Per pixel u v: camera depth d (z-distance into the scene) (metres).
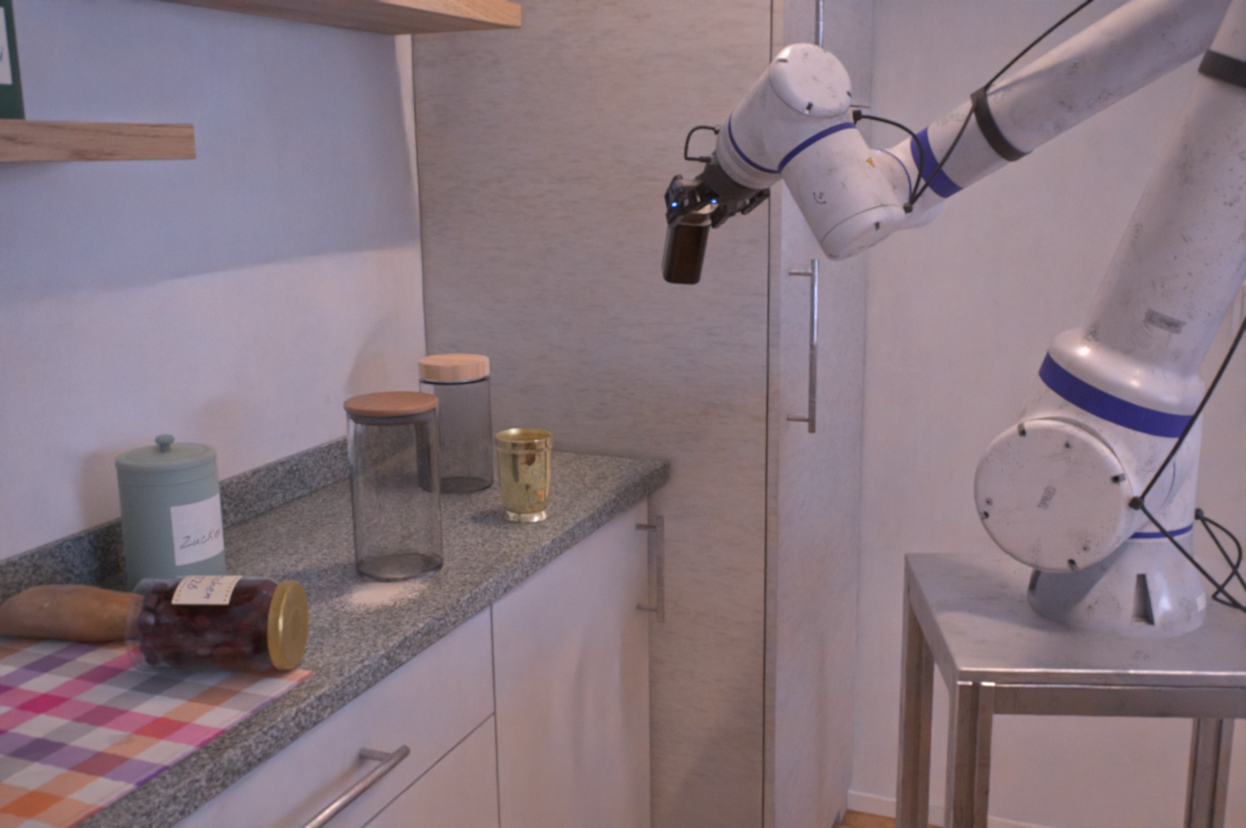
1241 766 2.321
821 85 1.372
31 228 1.292
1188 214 1.127
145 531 1.322
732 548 1.887
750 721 1.934
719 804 1.985
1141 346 1.173
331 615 1.277
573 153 1.858
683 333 1.848
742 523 1.872
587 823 1.766
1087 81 1.309
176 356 1.500
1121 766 2.407
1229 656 1.332
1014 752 2.483
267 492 1.652
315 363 1.756
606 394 1.917
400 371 1.962
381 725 1.247
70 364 1.351
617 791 1.867
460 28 1.787
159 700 1.081
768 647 1.898
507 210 1.919
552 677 1.622
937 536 2.456
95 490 1.396
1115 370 1.179
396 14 1.596
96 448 1.393
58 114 1.314
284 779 1.105
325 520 1.609
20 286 1.284
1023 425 1.236
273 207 1.649
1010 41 2.224
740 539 1.879
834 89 1.378
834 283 2.089
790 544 1.931
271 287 1.656
